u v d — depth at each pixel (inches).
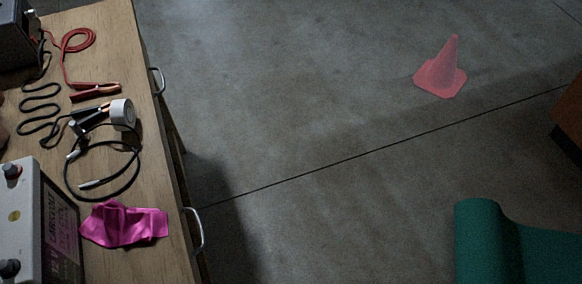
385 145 81.91
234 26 105.55
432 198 74.63
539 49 95.85
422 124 84.52
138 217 35.26
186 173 80.22
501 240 62.59
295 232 72.07
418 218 72.49
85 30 50.76
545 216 71.45
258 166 80.41
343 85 91.83
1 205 27.66
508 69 92.50
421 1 108.22
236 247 70.95
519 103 86.59
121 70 46.57
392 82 91.71
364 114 86.74
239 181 78.63
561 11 103.59
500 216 65.30
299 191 76.78
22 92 45.31
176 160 71.58
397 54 96.85
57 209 31.72
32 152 40.35
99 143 40.38
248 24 105.76
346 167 79.35
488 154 79.53
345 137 83.50
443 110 86.41
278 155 81.70
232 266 69.02
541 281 64.92
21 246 25.84
